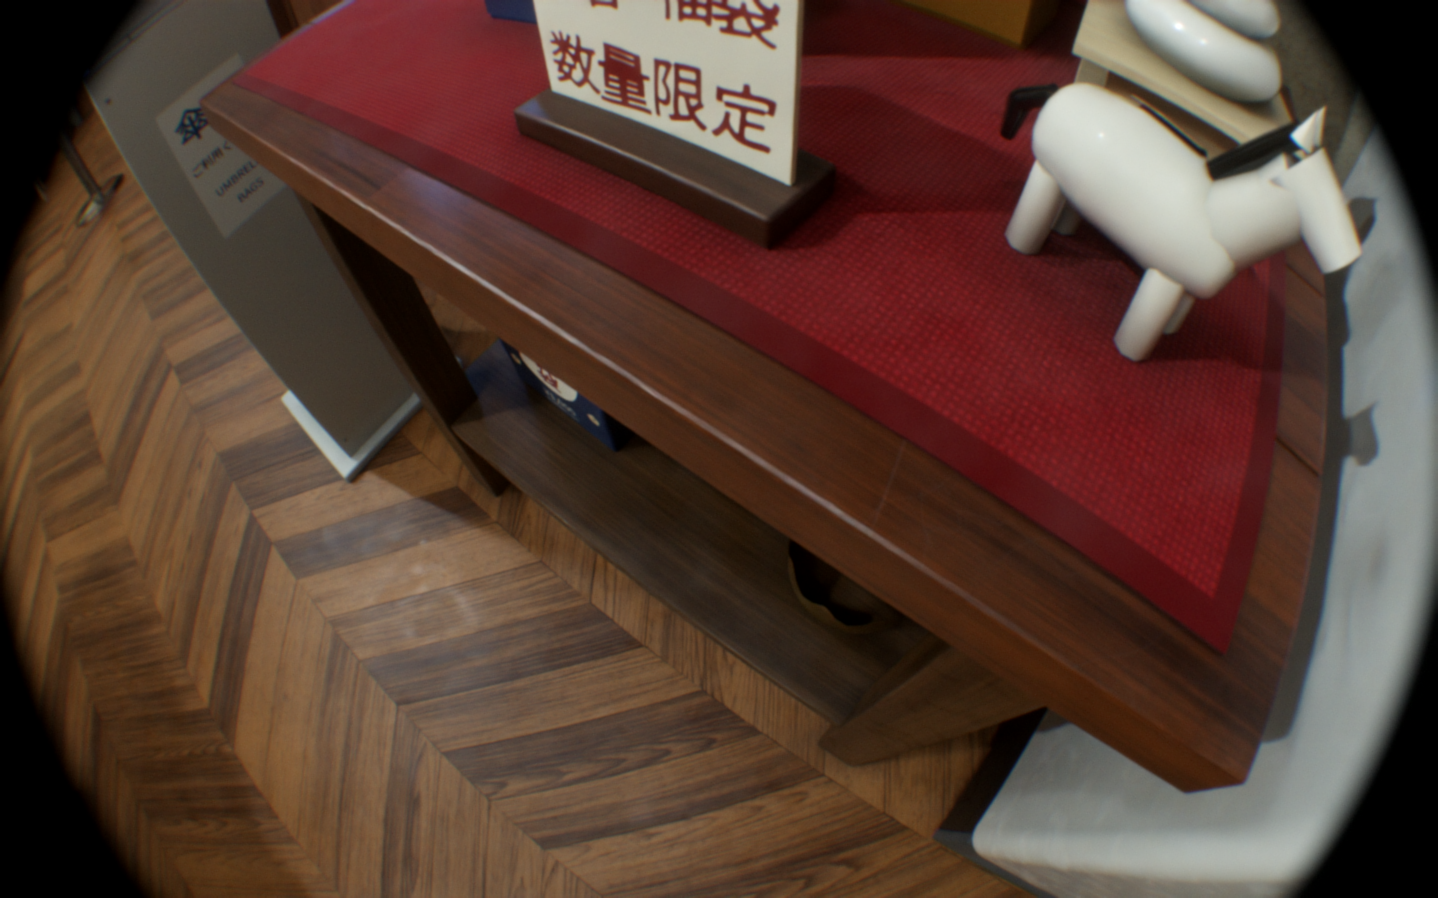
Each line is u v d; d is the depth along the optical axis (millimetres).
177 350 1156
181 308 1228
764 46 167
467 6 348
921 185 227
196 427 1042
